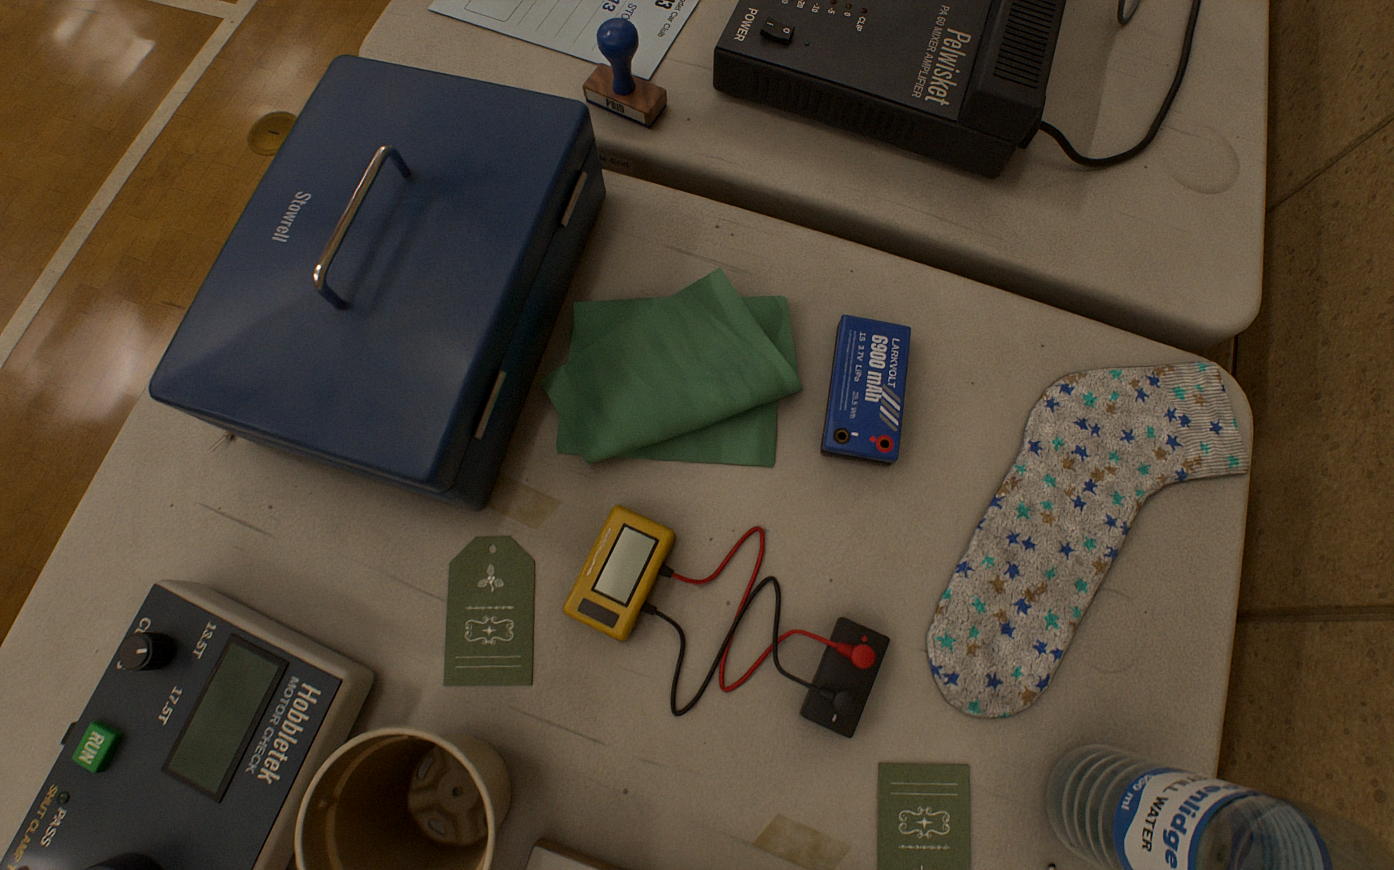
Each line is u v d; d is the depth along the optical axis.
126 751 0.325
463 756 0.288
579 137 0.388
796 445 0.422
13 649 0.375
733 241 0.464
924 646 0.387
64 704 0.367
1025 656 0.378
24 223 1.312
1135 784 0.298
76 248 1.293
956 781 0.363
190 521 0.401
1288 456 0.539
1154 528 0.409
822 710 0.364
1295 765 0.438
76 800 0.317
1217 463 0.414
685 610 0.391
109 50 1.455
